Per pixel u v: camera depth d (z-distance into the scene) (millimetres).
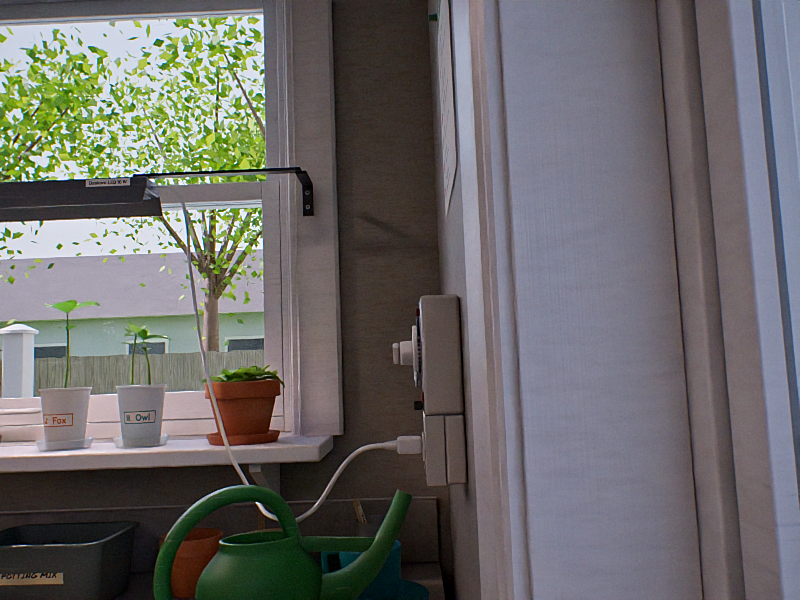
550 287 365
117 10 1403
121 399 1077
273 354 1292
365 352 1198
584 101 375
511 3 381
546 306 364
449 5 741
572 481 354
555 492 354
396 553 923
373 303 1207
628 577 349
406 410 1187
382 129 1239
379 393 1191
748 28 313
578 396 359
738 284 314
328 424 1170
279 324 1298
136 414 1070
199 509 765
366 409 1188
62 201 1090
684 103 349
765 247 303
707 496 339
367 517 1096
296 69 1239
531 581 350
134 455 1011
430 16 933
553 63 377
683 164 353
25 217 1176
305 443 1037
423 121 1239
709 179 343
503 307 369
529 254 367
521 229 368
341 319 1205
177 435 1273
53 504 1180
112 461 1011
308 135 1226
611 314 363
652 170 370
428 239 1217
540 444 356
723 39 319
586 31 379
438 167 1102
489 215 377
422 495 1172
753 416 305
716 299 337
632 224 367
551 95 375
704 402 338
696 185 343
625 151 372
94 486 1182
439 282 1209
